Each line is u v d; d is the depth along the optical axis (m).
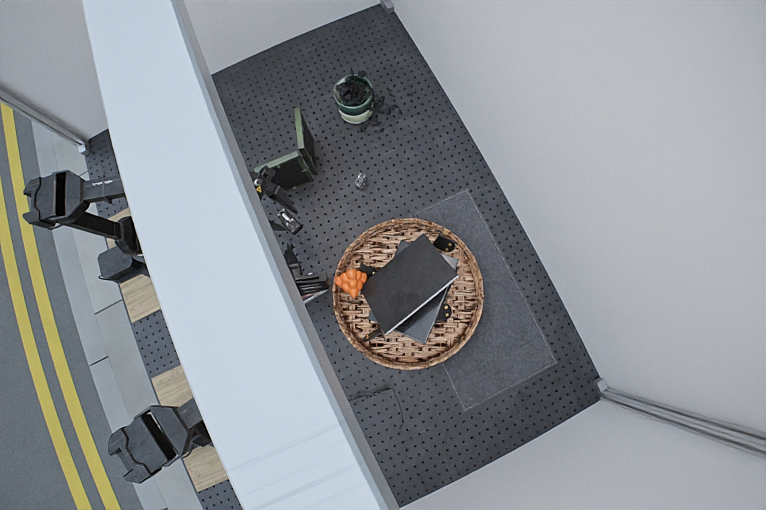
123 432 0.530
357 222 1.052
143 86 0.106
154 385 0.966
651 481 0.560
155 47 0.108
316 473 0.086
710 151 0.406
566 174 0.733
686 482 0.511
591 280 0.817
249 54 1.144
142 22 0.110
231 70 1.146
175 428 0.552
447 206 1.055
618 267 0.699
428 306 0.895
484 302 1.007
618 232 0.654
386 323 0.870
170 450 0.553
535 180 0.863
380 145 1.093
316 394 0.090
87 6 0.113
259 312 0.093
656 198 0.529
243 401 0.090
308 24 1.141
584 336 0.966
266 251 0.097
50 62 0.810
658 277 0.597
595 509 0.571
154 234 0.097
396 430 0.954
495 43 0.745
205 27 0.970
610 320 0.807
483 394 0.964
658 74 0.427
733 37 0.317
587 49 0.521
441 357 0.937
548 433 0.935
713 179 0.418
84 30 0.789
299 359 0.091
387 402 0.967
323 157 1.088
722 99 0.361
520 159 0.884
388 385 0.974
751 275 0.415
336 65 1.144
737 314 0.459
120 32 0.110
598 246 0.735
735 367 0.494
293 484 0.086
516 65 0.715
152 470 0.523
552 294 1.013
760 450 0.466
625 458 0.662
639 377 0.779
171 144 0.102
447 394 0.969
